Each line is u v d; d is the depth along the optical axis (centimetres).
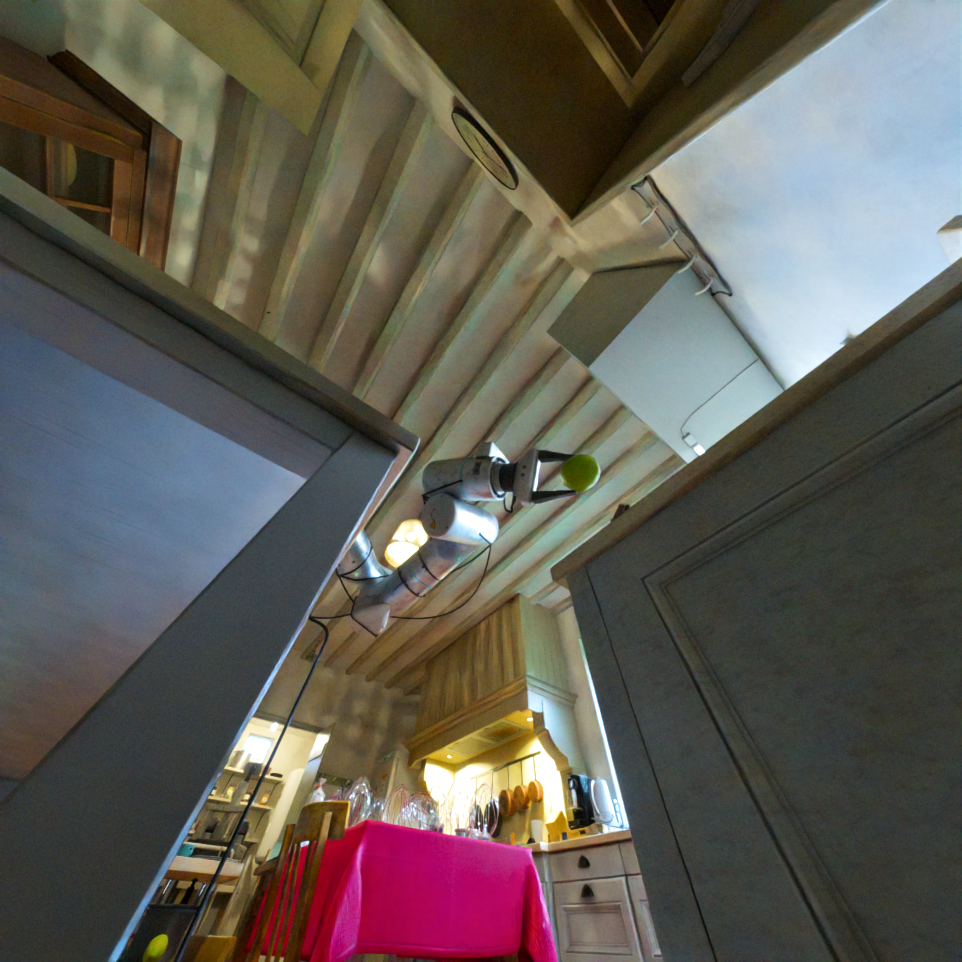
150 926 128.6
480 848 113.0
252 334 21.0
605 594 42.2
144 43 118.4
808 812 20.7
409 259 189.1
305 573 13.3
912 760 18.7
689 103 56.6
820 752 21.6
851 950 16.9
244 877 390.9
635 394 103.0
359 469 19.9
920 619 21.2
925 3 25.2
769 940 18.8
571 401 230.7
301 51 84.1
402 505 295.0
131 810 7.1
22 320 16.0
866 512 26.2
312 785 336.1
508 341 206.2
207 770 8.2
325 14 82.1
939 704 19.0
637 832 26.4
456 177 168.5
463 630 395.7
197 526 28.7
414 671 472.8
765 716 24.7
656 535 40.5
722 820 22.9
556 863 182.2
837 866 18.9
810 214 46.9
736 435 37.7
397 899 92.9
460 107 117.2
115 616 37.2
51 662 44.0
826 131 37.1
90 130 94.5
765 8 48.0
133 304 17.6
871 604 23.3
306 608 12.3
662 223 76.2
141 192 116.1
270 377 20.7
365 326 210.3
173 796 7.6
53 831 6.4
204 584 33.4
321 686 439.5
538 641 326.0
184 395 18.0
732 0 55.7
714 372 98.5
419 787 368.4
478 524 71.8
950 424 24.9
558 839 225.5
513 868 114.6
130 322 16.6
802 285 59.4
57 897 6.0
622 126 107.4
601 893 158.2
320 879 106.1
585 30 93.8
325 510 16.1
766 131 42.1
